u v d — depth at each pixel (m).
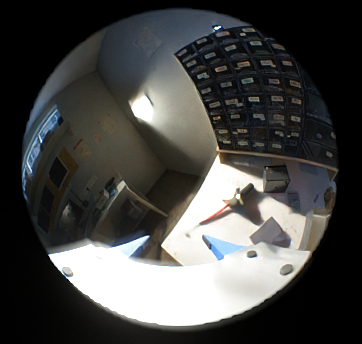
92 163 0.935
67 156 0.598
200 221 0.291
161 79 0.485
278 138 0.178
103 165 1.068
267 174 0.206
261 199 0.223
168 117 0.798
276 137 0.186
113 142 1.135
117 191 0.724
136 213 1.124
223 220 0.254
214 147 0.772
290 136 0.137
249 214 0.218
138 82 0.577
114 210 1.215
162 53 0.280
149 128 1.125
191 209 0.345
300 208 0.090
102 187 1.046
